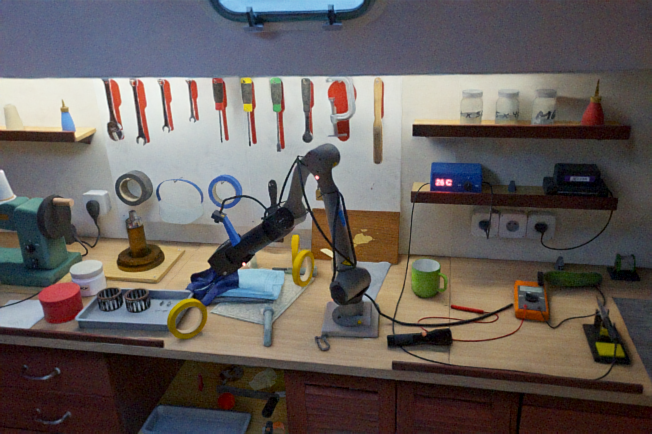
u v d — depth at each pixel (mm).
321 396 1585
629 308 1673
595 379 1405
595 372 1434
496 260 1958
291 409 1614
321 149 1500
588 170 1700
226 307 1749
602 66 1473
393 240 1946
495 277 1857
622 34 1397
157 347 1587
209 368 2147
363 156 1898
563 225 1877
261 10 1444
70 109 2051
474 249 1967
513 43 1445
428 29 1437
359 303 1619
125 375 1778
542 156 1803
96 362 1680
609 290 1766
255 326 1661
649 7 1336
